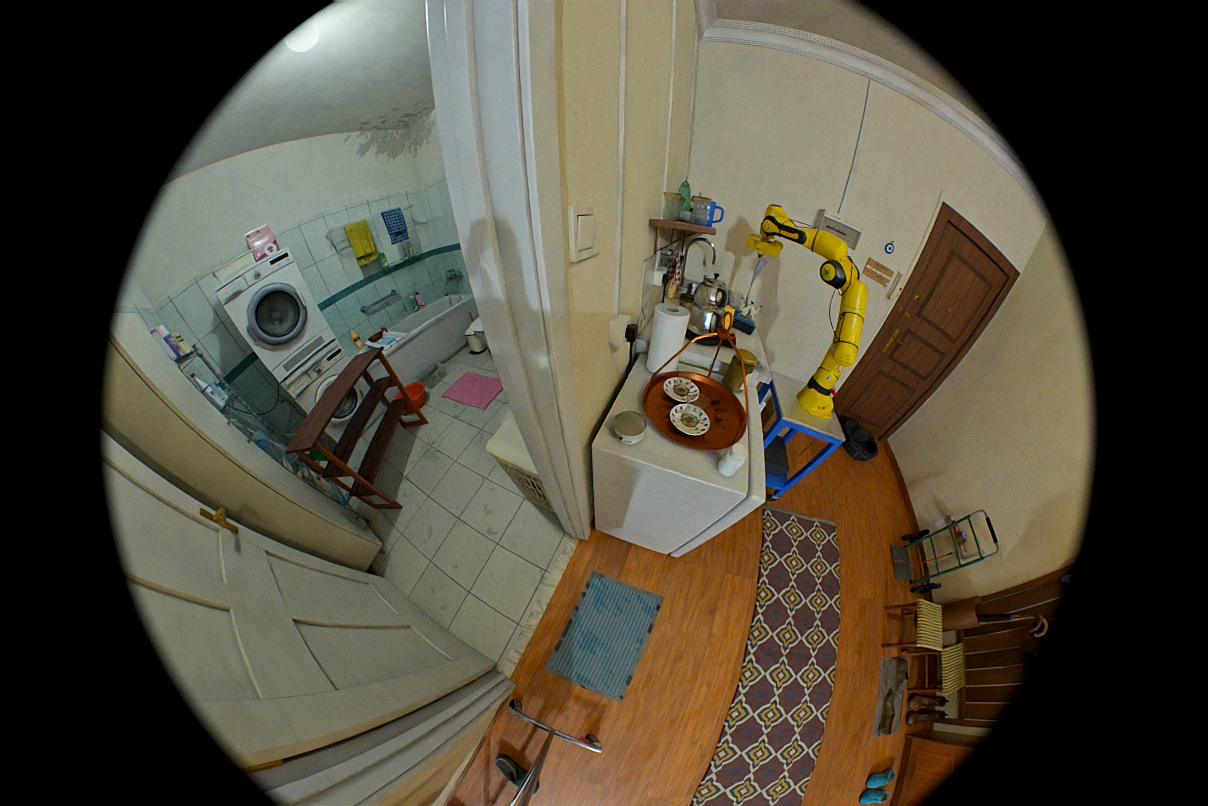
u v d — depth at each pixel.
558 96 0.119
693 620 0.915
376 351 1.174
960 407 0.662
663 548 1.058
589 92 0.142
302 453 0.703
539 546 1.197
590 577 1.089
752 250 1.238
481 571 1.078
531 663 0.782
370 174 0.986
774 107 0.458
